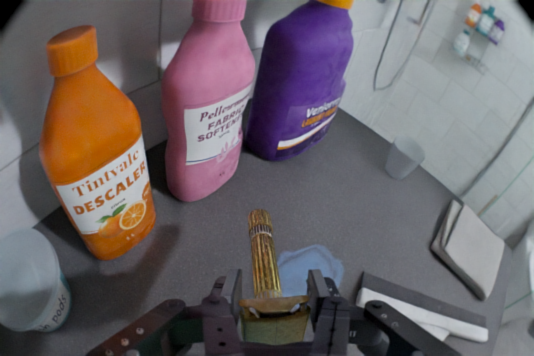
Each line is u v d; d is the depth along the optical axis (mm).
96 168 199
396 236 406
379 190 458
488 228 434
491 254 395
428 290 357
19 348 194
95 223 238
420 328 96
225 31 223
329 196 428
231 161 375
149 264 310
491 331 324
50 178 180
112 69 274
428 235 421
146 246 323
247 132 438
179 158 313
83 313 253
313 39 295
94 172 200
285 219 387
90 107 169
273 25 309
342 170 468
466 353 298
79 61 139
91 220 232
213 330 94
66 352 218
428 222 438
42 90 210
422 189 487
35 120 223
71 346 224
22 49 158
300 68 318
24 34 149
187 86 238
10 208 246
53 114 154
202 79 240
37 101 212
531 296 956
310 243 372
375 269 365
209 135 302
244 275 328
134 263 306
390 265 373
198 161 320
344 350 82
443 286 365
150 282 298
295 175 440
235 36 233
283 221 385
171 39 312
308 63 313
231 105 291
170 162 323
